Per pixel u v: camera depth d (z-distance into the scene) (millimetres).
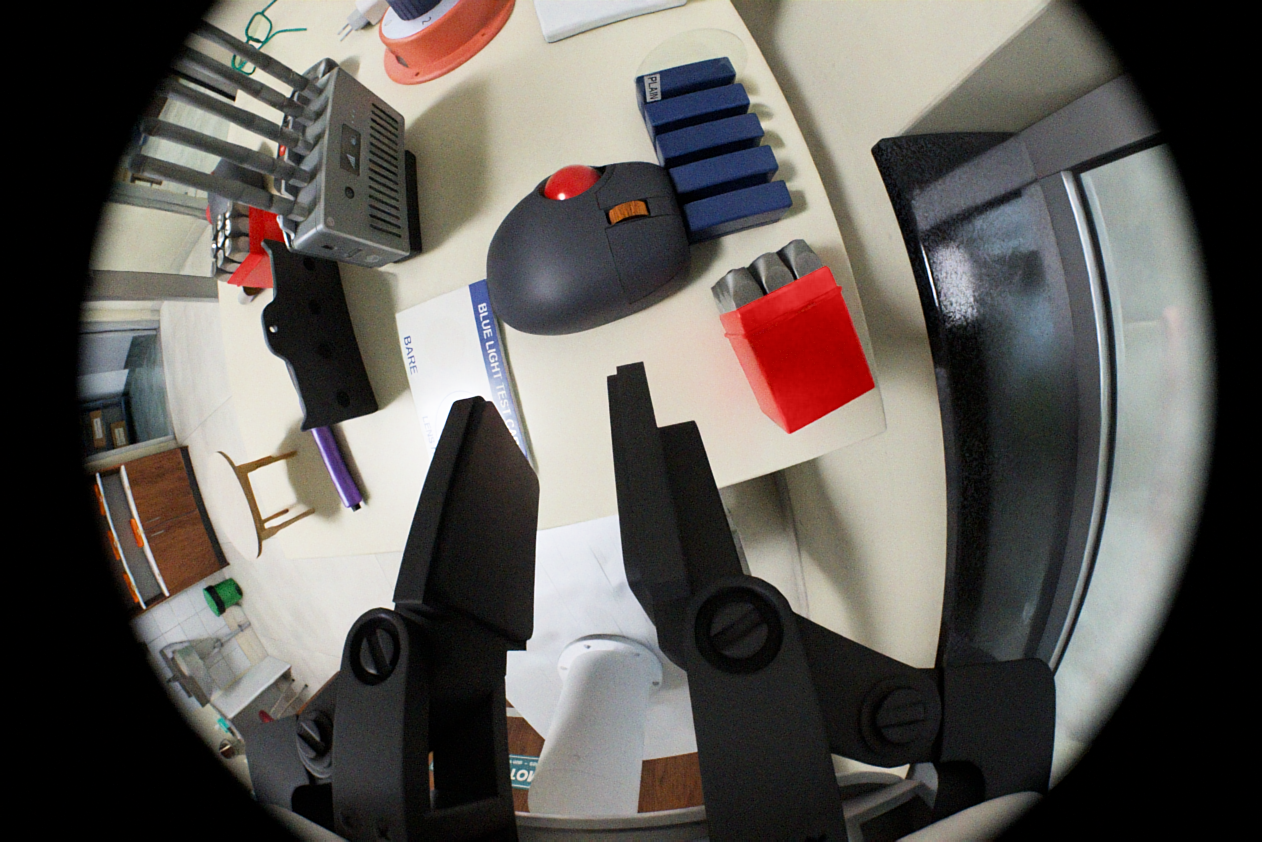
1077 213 139
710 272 202
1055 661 175
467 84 198
